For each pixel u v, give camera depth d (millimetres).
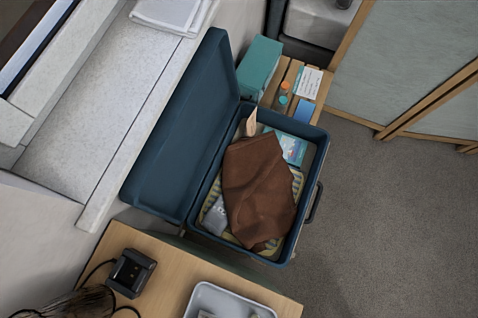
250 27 1170
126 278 563
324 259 1401
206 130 910
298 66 1223
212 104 885
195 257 582
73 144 534
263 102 1170
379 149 1578
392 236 1432
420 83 1109
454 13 825
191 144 836
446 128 1361
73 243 511
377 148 1580
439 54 962
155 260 581
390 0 863
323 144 1005
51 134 540
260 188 1002
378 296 1347
